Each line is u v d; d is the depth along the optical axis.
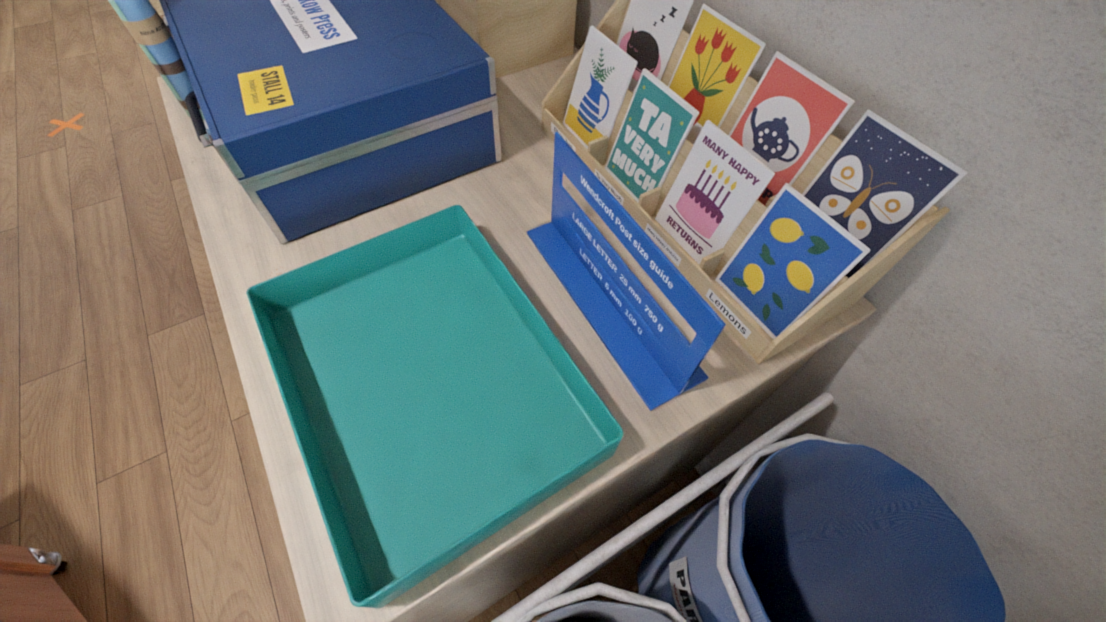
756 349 0.542
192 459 1.261
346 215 0.651
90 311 1.503
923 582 0.618
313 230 0.640
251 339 0.555
